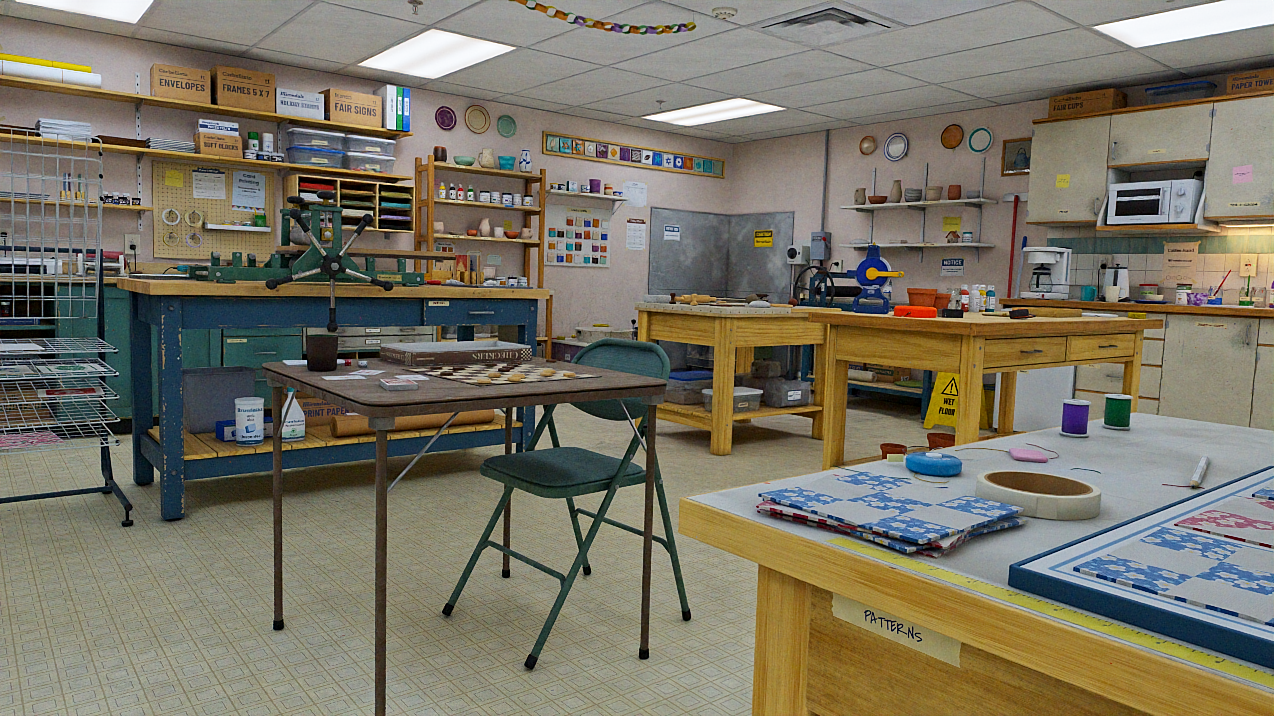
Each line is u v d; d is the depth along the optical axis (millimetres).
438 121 6370
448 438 3863
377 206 5834
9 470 3847
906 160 6838
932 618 501
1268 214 4694
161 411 3116
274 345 5147
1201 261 5233
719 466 4396
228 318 3232
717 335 4644
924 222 6724
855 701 583
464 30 4719
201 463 3217
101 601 2406
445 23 4597
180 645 2146
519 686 1989
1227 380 4647
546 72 5639
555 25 4567
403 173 6252
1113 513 667
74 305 4494
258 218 5556
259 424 3385
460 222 6576
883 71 5329
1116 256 5616
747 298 5410
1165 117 5077
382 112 5916
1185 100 5281
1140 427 1097
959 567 527
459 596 2528
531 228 6984
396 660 2102
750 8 4174
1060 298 5480
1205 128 4917
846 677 589
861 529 576
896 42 4678
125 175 5148
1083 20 4198
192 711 1832
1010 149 6155
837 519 590
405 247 6312
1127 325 3515
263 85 5374
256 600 2449
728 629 2351
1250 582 473
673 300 4963
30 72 4623
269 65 5606
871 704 573
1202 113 4926
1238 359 4604
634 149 7562
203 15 4590
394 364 2252
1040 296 5422
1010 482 724
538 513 3429
